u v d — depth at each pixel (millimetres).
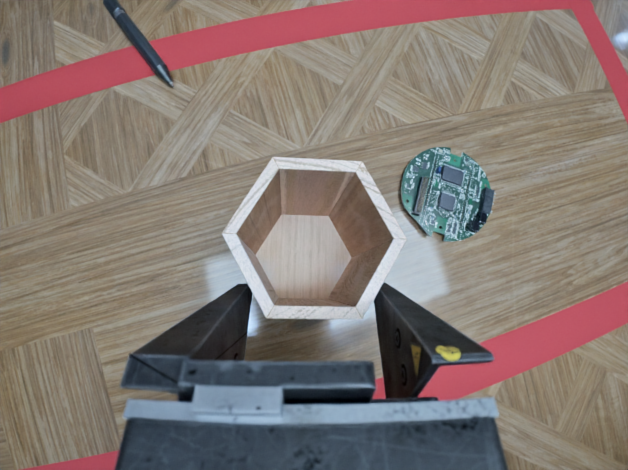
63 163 284
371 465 77
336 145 307
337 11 330
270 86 311
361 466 77
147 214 284
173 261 280
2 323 259
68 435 251
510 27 347
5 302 262
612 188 328
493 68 336
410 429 82
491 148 321
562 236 314
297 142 305
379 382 279
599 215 321
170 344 104
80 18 307
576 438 285
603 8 371
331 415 86
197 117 301
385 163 309
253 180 296
